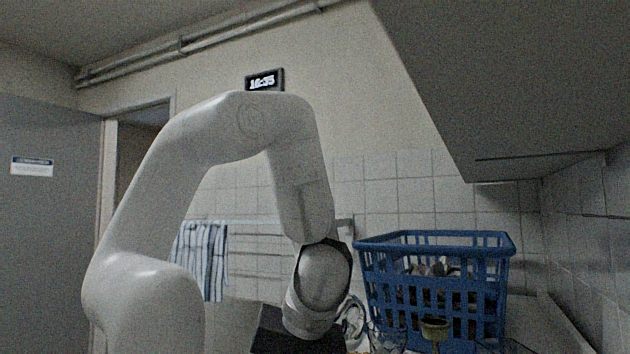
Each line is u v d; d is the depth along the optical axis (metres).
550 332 0.876
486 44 0.183
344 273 0.432
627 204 0.496
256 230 1.753
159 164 0.398
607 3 0.148
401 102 1.460
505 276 0.742
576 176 0.729
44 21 2.098
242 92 0.348
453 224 1.310
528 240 1.188
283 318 0.460
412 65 0.210
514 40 0.179
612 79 0.238
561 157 0.618
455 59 0.202
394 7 0.148
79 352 2.295
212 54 2.040
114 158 2.646
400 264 1.189
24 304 2.053
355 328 0.729
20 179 2.075
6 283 1.987
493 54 0.196
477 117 0.333
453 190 1.321
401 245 0.767
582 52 0.195
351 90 1.578
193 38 2.136
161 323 0.258
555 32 0.172
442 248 0.721
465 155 0.578
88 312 0.310
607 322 0.612
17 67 2.380
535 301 1.162
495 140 0.450
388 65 1.503
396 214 1.419
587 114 0.328
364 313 0.740
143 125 4.653
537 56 0.199
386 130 1.480
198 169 0.416
